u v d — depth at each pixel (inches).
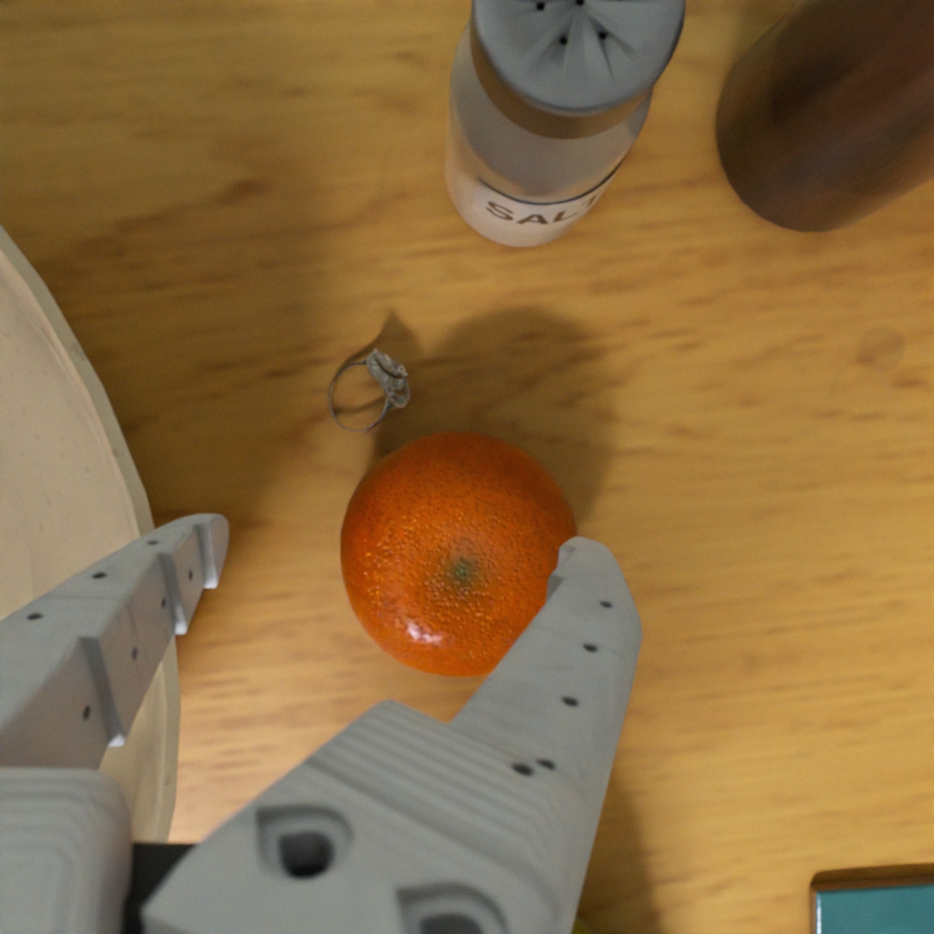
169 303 7.66
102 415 4.43
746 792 8.36
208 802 8.32
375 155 7.50
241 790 8.30
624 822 8.39
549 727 2.64
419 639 6.34
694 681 8.20
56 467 6.73
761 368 7.79
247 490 7.90
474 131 5.48
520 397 7.80
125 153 7.47
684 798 8.36
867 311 7.73
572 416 7.83
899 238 7.64
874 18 5.14
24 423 6.75
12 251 4.33
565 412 7.83
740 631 8.13
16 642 3.00
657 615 8.10
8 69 7.37
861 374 7.81
